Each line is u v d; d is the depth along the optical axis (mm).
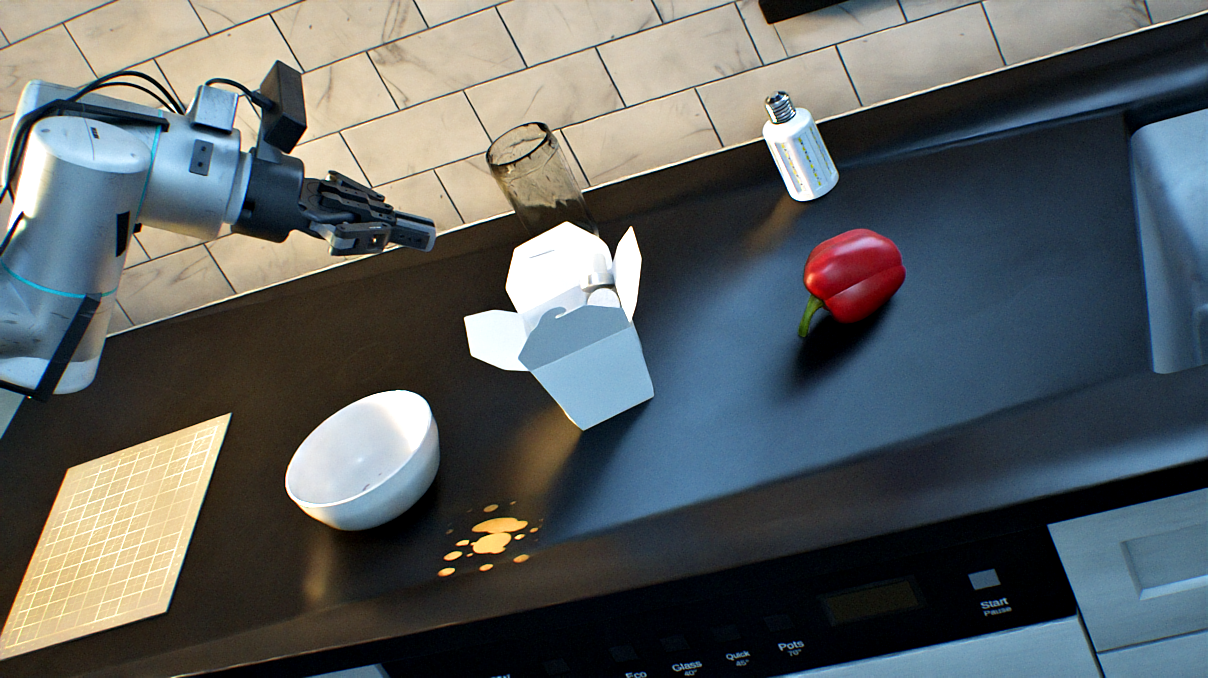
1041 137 1791
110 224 1500
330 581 1732
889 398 1592
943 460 1503
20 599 1938
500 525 1687
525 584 1610
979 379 1560
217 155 1600
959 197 1773
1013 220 1708
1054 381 1517
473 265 2067
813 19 1914
